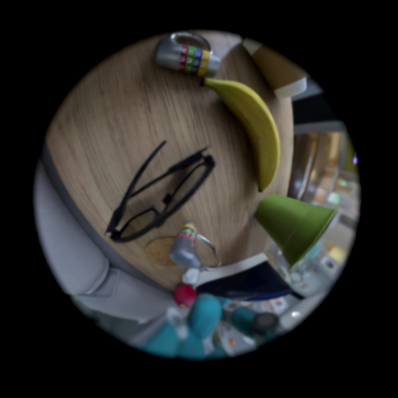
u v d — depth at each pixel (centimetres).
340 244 162.4
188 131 9.6
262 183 12.1
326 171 161.9
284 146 13.0
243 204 15.9
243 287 18.8
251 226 19.3
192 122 9.3
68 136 5.9
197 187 7.0
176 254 8.1
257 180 13.0
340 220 186.7
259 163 10.8
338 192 200.9
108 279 12.6
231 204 15.2
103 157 8.4
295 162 97.3
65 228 7.1
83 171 8.1
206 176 7.1
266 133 8.2
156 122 8.5
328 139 62.6
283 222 10.9
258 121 7.7
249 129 8.7
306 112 24.5
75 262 7.0
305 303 176.5
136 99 6.9
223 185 13.4
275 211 12.9
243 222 17.9
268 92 8.8
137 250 15.1
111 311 10.1
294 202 11.2
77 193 8.8
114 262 17.3
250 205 16.4
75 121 5.6
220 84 6.4
